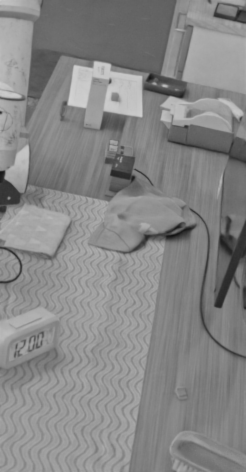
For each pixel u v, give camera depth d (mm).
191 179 2563
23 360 1820
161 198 2389
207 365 1919
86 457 1652
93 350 1894
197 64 3166
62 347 1889
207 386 1865
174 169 2594
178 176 2564
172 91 2986
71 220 2287
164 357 1917
